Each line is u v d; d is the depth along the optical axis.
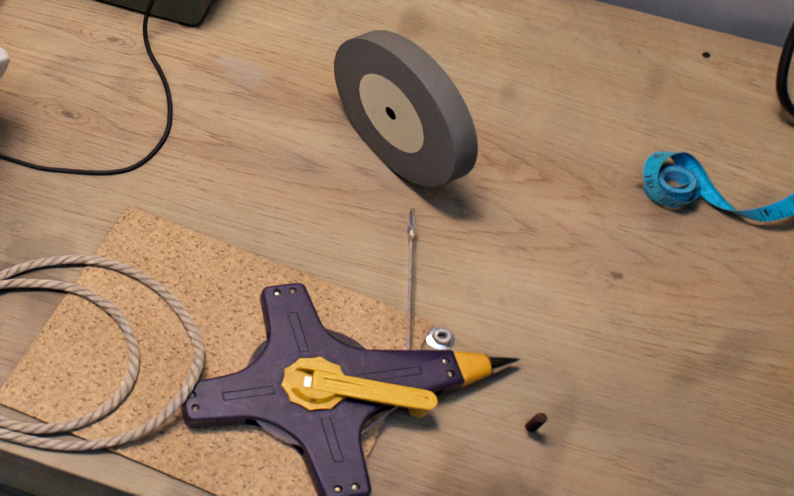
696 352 1.059
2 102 1.177
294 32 1.235
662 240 1.117
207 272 1.080
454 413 1.021
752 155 1.171
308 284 1.077
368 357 1.019
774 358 1.058
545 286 1.088
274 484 0.981
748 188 1.150
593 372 1.045
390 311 1.065
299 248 1.100
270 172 1.143
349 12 1.251
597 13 1.260
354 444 0.979
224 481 0.981
